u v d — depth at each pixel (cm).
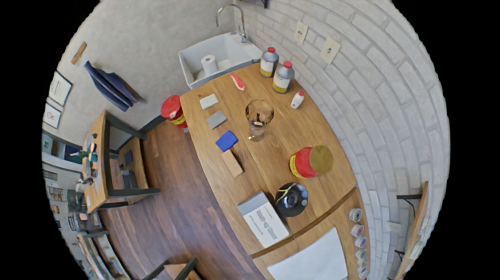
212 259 111.0
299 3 24.5
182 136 151.2
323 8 18.9
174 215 126.4
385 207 27.7
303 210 43.1
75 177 70.5
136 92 91.7
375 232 32.7
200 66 106.0
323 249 37.6
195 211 127.9
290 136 52.7
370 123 31.0
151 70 83.4
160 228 120.9
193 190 134.2
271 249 42.3
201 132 54.6
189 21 60.4
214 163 51.0
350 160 49.5
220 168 50.4
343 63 30.0
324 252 37.1
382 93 20.7
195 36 77.8
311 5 21.5
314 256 37.1
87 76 29.1
